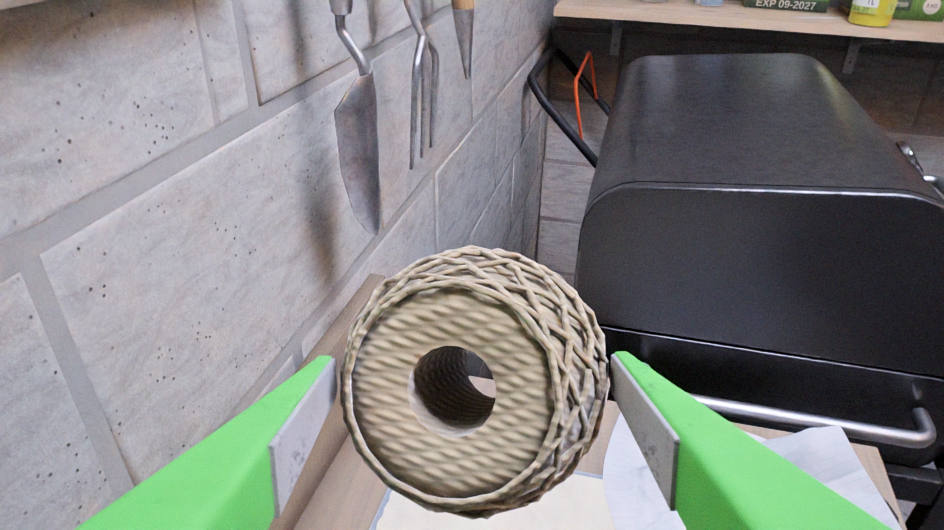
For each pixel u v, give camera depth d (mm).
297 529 555
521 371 159
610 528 559
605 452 637
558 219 2100
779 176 632
